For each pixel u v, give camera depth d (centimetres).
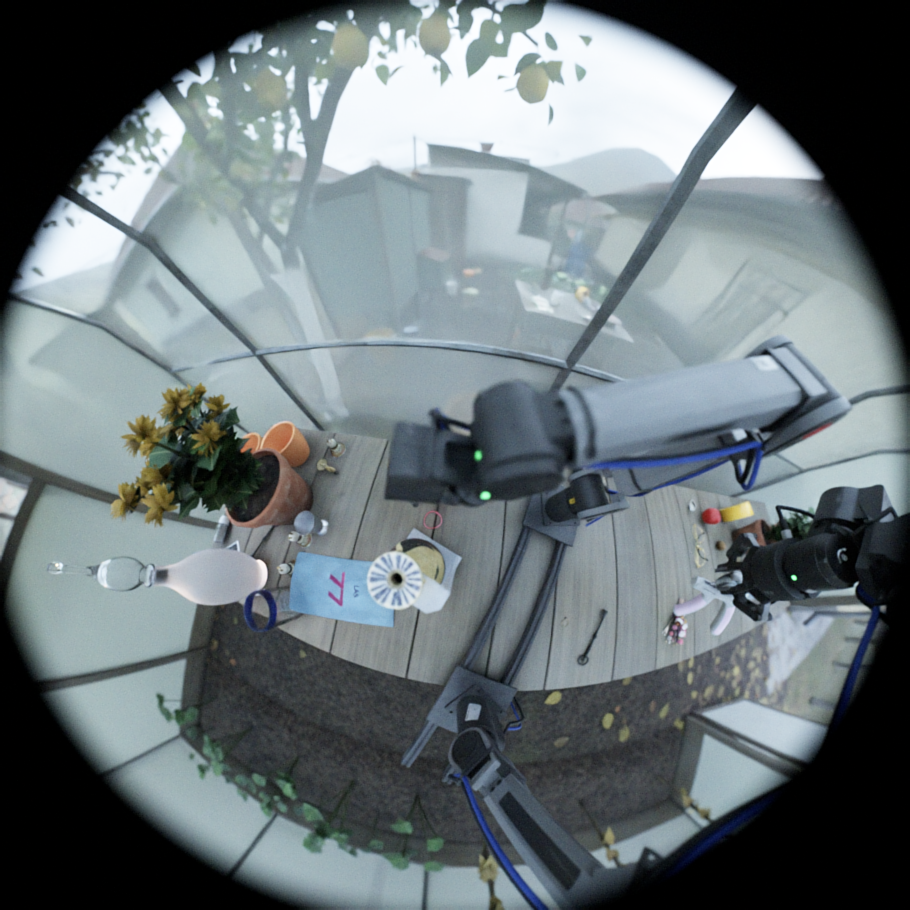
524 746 48.6
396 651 29.2
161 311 20.0
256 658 63.9
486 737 13.4
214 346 37.4
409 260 21.4
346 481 46.2
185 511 14.3
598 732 46.5
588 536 39.9
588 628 30.1
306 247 17.8
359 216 15.0
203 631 59.4
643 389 8.6
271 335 36.3
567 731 50.3
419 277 24.0
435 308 29.4
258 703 47.8
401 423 14.2
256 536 38.1
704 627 24.2
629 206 9.1
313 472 47.2
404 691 66.4
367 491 45.1
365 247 19.1
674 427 7.4
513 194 11.9
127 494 8.1
